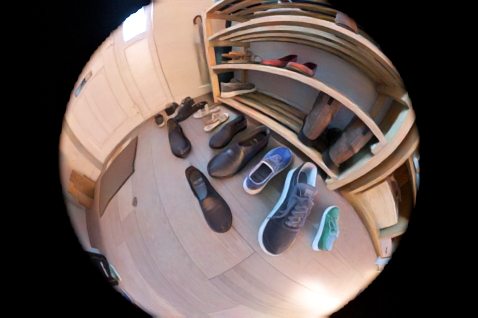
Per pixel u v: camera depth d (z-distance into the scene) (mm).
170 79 517
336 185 240
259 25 101
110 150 419
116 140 453
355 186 182
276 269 151
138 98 460
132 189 279
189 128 495
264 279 132
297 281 102
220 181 320
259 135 400
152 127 555
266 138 345
